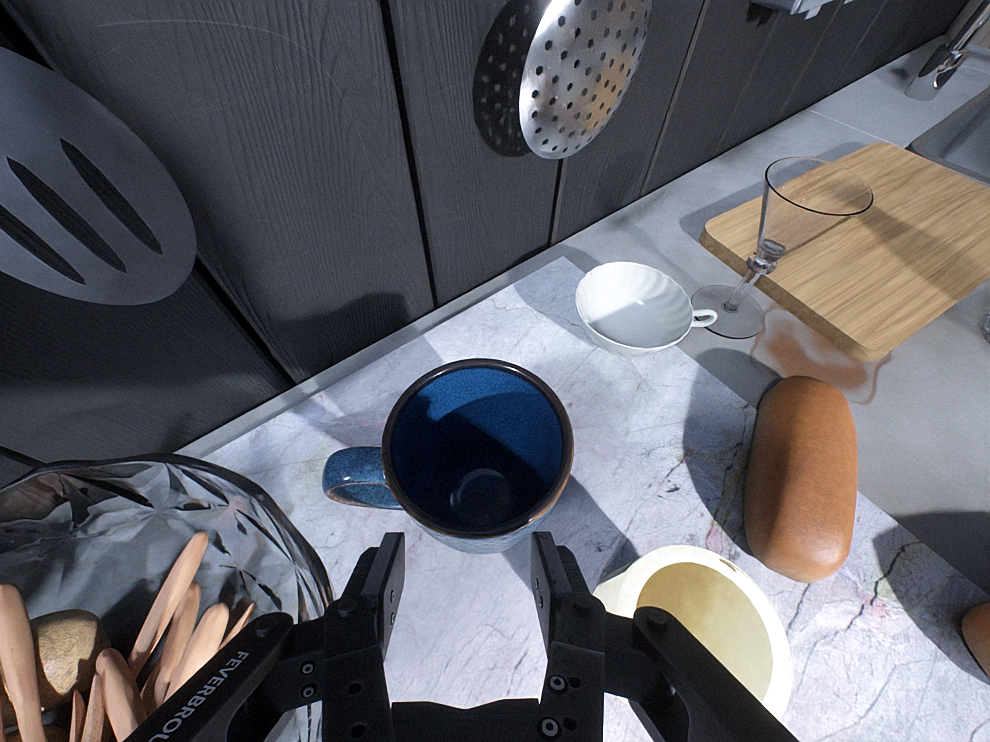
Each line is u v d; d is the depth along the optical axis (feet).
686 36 1.153
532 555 0.507
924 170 1.603
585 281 1.138
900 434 1.035
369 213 0.909
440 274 1.191
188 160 0.645
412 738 0.254
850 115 1.953
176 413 0.950
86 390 0.788
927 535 0.901
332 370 1.134
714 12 1.161
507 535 0.556
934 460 0.997
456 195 1.029
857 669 0.758
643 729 0.710
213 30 0.565
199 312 0.823
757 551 0.833
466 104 0.878
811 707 0.727
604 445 1.001
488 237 1.212
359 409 1.053
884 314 1.188
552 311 1.241
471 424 0.844
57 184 0.424
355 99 0.735
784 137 1.837
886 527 0.898
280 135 0.700
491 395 0.762
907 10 1.991
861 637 0.785
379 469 0.663
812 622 0.799
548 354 1.152
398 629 0.789
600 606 0.370
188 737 0.248
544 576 0.425
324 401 1.066
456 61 0.802
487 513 0.886
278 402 1.078
